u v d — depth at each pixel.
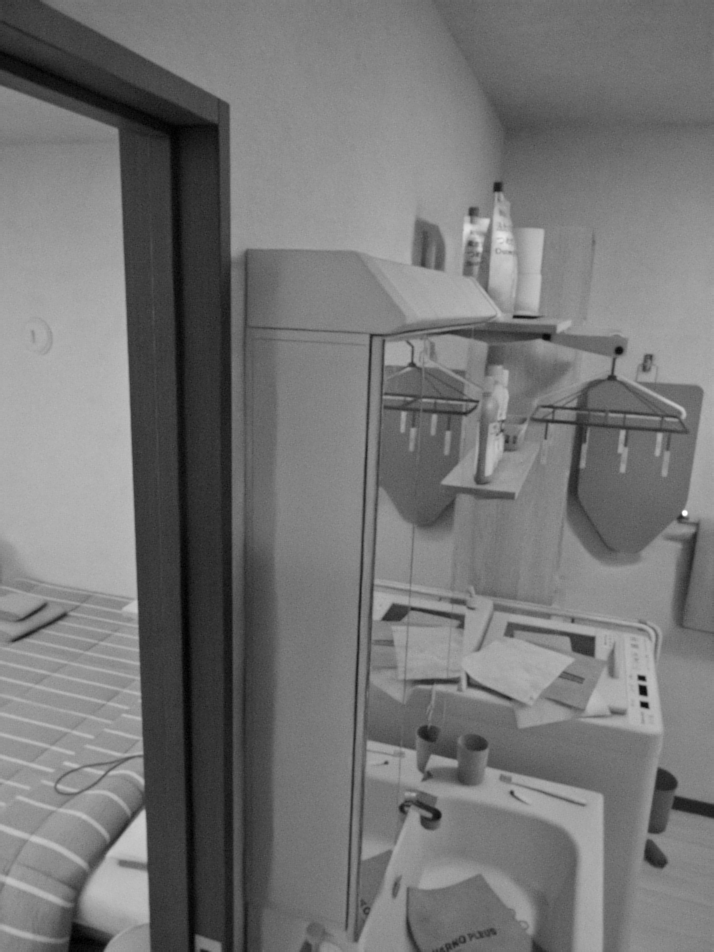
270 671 0.918
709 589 2.488
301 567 0.871
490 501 2.286
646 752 1.629
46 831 1.814
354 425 0.810
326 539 0.852
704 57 1.687
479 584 2.358
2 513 3.525
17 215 3.128
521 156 2.451
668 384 2.400
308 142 0.942
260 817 0.975
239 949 1.024
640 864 1.712
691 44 1.607
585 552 2.674
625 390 2.446
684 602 2.602
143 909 1.714
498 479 1.655
